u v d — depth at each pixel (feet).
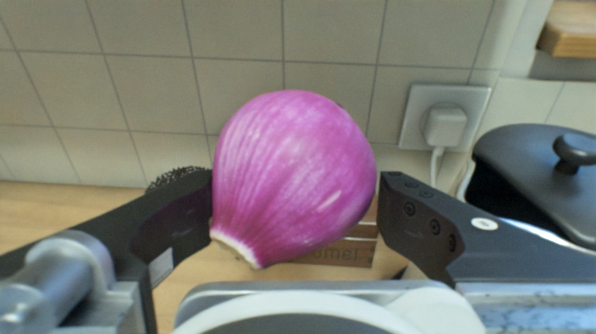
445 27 1.162
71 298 0.224
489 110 1.333
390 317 0.174
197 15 1.192
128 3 1.184
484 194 1.022
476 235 0.331
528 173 0.680
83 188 1.707
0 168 1.691
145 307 0.274
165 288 1.293
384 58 1.239
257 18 1.185
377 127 1.412
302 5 1.150
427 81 1.280
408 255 0.441
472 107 1.298
